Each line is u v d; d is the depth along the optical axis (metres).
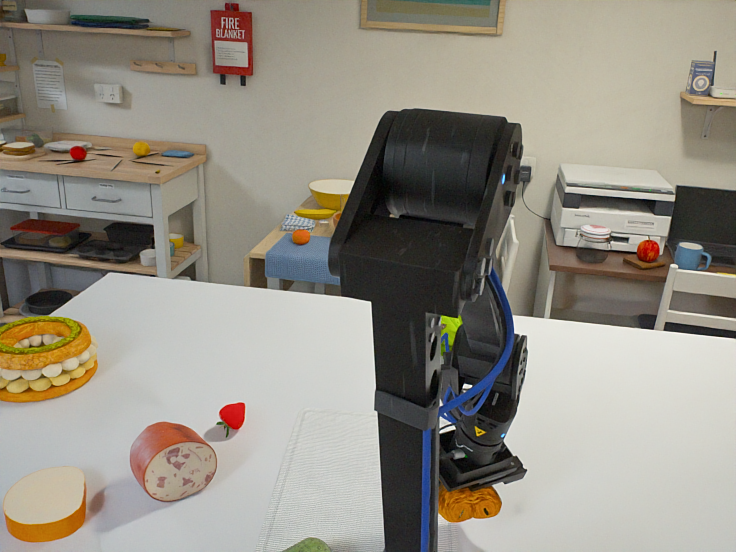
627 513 0.998
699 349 1.492
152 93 3.130
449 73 2.859
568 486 1.048
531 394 1.290
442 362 1.390
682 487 1.058
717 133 2.748
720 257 2.555
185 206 3.295
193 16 2.974
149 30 2.867
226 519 0.952
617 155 2.848
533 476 1.067
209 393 1.246
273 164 3.140
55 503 0.924
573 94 2.798
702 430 1.204
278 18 2.911
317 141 3.064
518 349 0.768
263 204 3.217
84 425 1.140
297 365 1.353
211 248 3.347
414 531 0.508
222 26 2.931
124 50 3.084
